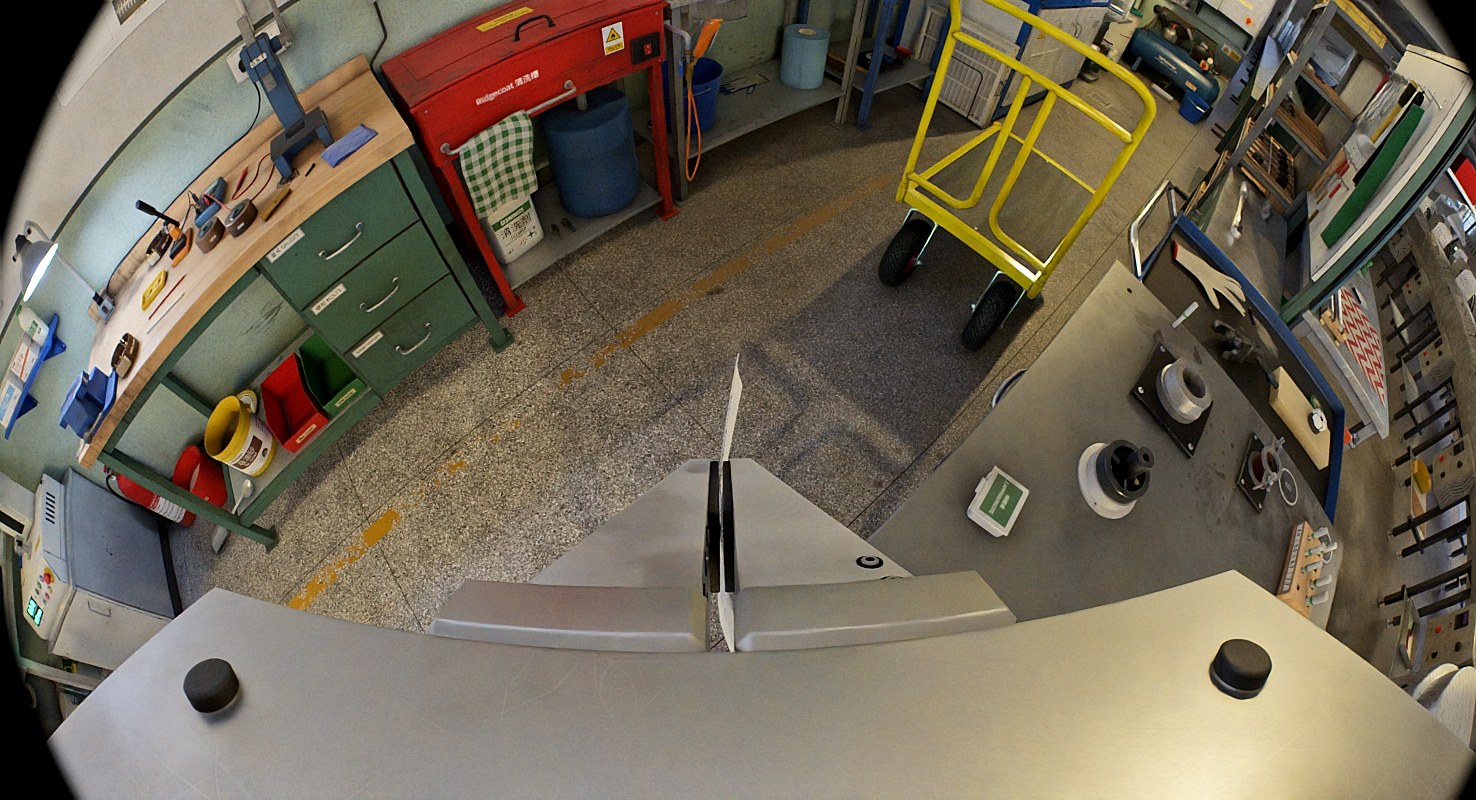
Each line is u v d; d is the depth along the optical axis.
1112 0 2.264
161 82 0.412
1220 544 0.539
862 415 1.541
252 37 0.458
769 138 2.083
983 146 1.629
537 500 1.365
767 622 0.051
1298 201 1.040
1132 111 2.791
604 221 1.684
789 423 1.514
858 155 2.074
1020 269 1.366
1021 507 0.524
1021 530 0.536
